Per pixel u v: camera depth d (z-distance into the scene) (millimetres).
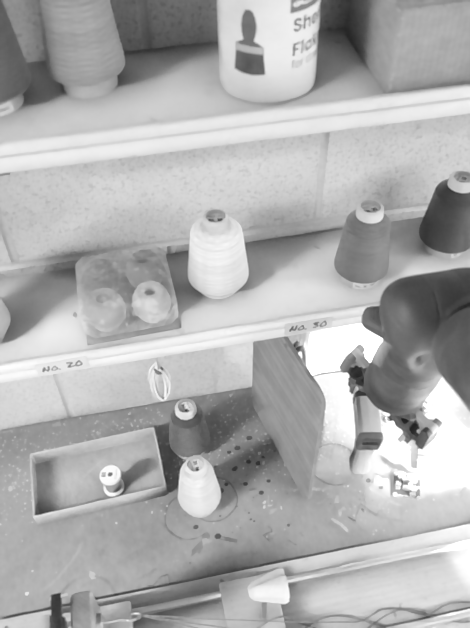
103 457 1099
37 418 1146
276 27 577
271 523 1024
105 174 814
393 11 590
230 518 1030
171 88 654
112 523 1027
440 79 634
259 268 901
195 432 1041
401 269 896
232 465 1089
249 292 873
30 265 897
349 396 1173
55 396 1111
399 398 717
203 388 1176
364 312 768
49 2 578
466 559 961
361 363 825
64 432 1134
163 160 816
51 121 619
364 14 655
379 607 920
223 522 1026
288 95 629
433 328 568
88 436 1128
